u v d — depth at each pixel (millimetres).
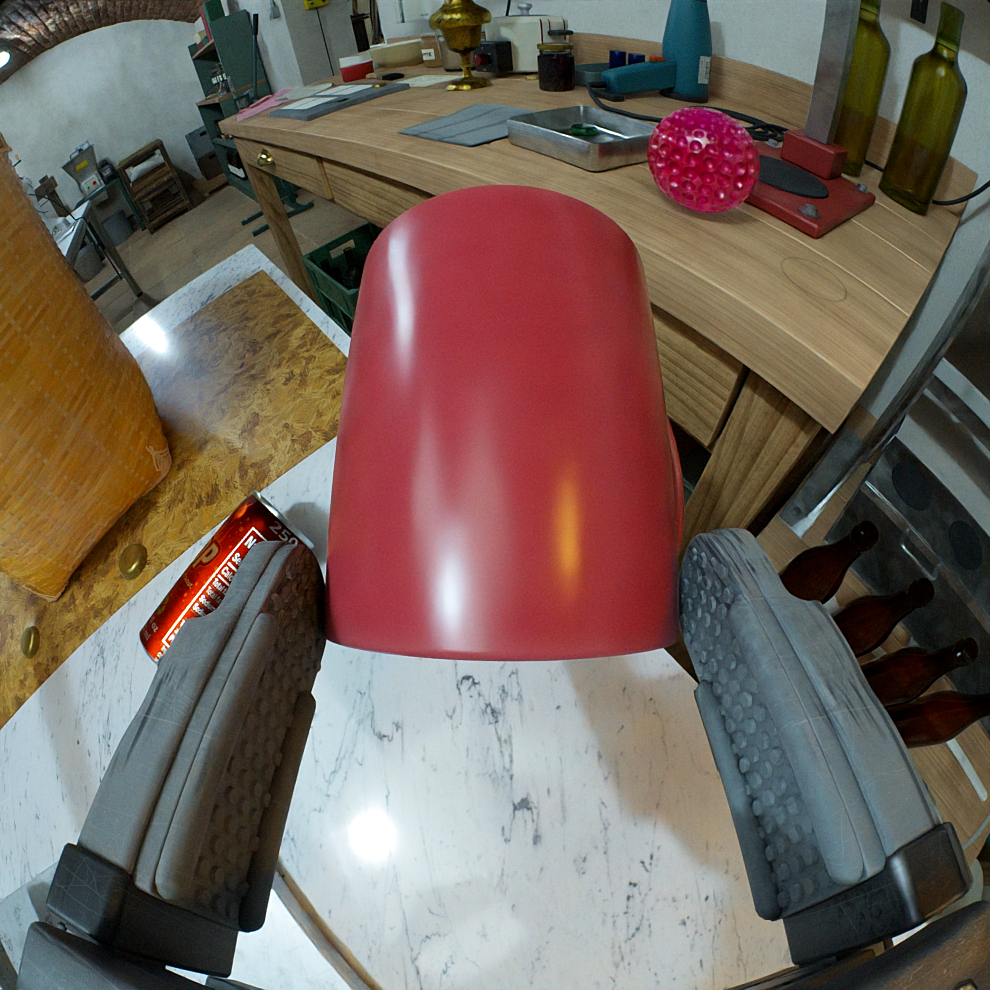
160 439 338
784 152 328
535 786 215
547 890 186
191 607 226
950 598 528
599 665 244
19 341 176
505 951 168
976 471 560
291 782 67
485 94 541
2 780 202
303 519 307
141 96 2244
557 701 237
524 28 529
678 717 225
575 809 207
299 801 216
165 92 2382
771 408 289
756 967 141
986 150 243
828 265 252
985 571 445
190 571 236
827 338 213
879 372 674
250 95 1675
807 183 298
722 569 77
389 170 442
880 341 212
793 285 239
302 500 315
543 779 217
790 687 53
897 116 335
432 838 204
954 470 609
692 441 1262
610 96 477
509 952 168
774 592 68
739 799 60
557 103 480
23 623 280
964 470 586
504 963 164
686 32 398
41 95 1451
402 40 950
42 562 249
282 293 454
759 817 55
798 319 222
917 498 518
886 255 266
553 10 621
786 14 334
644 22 528
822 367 210
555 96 507
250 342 415
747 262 252
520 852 198
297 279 1455
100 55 1598
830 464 673
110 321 2099
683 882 179
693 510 446
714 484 394
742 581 72
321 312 425
